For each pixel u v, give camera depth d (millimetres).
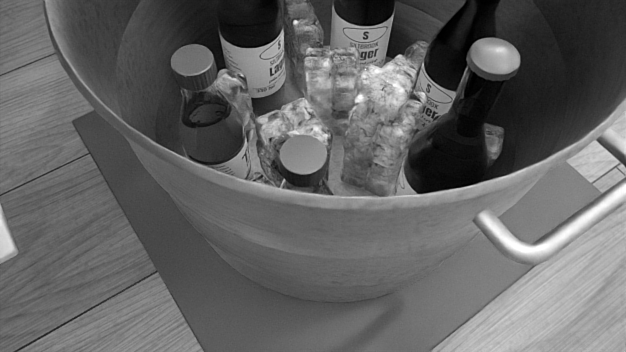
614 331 443
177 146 488
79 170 518
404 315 442
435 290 454
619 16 314
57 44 253
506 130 458
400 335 433
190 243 473
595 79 320
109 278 460
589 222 237
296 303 445
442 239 297
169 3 437
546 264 474
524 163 390
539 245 231
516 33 436
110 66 351
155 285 458
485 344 436
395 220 242
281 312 441
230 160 426
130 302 449
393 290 437
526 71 428
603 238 489
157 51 438
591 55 338
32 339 431
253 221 267
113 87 345
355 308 444
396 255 308
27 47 605
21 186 508
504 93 467
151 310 446
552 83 386
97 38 337
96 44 333
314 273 346
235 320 437
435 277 460
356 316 440
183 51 355
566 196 505
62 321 440
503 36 452
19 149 530
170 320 442
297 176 308
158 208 491
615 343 438
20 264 466
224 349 424
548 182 513
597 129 232
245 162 452
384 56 524
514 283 464
